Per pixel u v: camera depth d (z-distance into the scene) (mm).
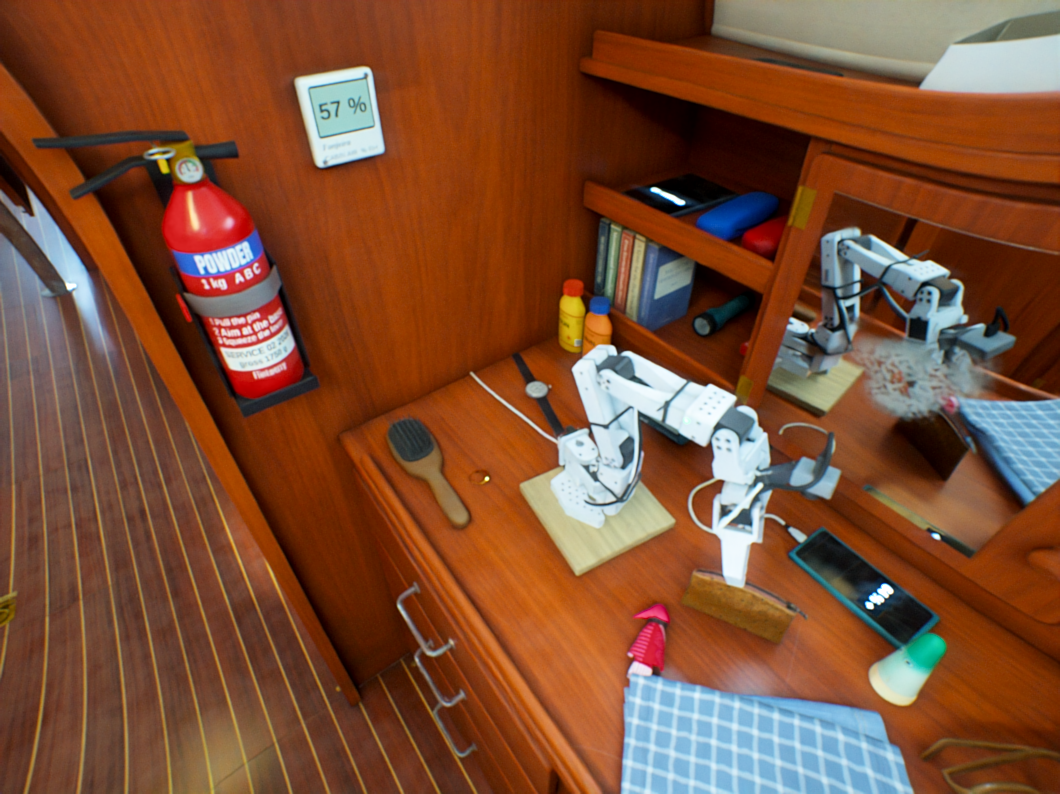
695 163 1046
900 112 514
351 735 1283
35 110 484
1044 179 462
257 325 623
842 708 568
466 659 711
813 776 529
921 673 552
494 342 1006
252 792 1211
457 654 755
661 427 875
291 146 639
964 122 484
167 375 658
